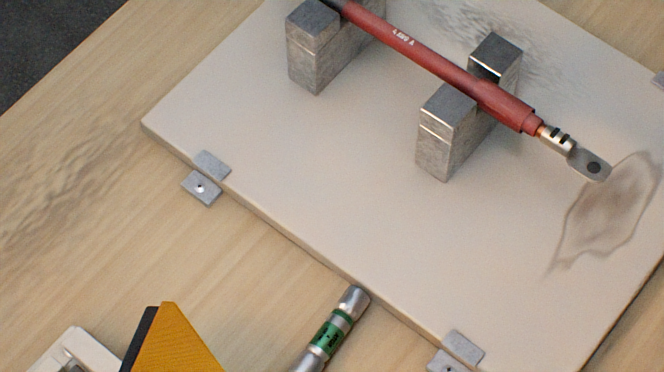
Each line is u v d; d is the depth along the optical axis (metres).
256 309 0.584
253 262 0.596
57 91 0.649
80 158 0.628
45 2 1.819
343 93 0.632
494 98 0.567
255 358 0.571
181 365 0.126
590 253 0.583
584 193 0.600
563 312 0.568
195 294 0.588
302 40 0.595
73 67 0.657
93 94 0.648
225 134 0.620
